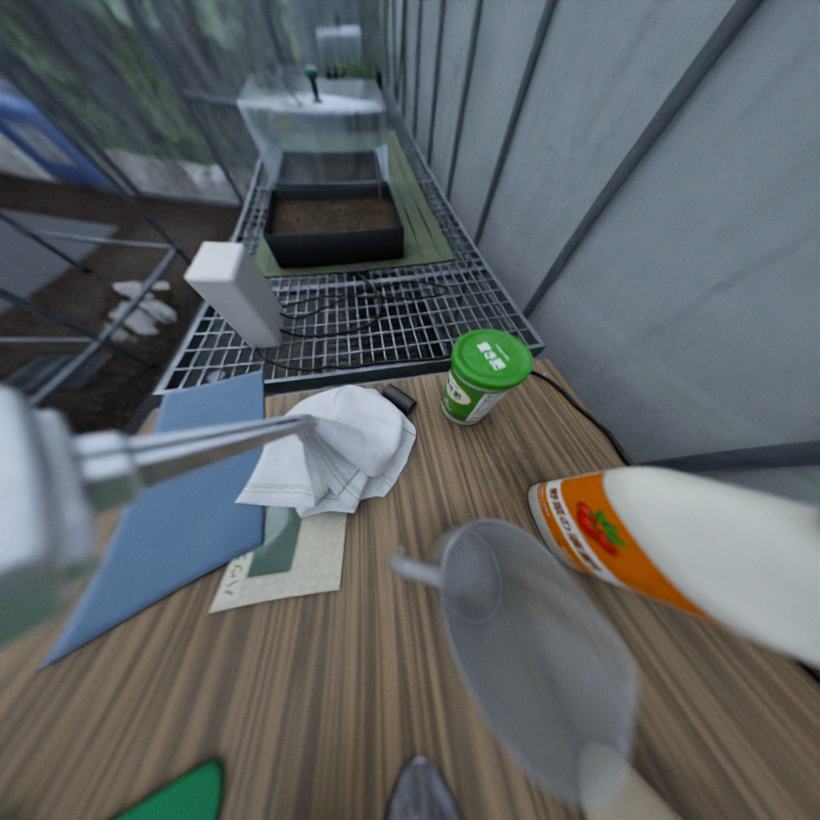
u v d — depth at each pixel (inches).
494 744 7.78
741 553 5.20
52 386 42.66
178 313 65.90
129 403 49.72
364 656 8.48
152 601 9.54
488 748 7.75
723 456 12.83
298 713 8.08
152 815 7.67
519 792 7.53
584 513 7.74
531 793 7.54
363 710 8.02
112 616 9.48
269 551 10.02
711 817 7.69
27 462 4.16
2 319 62.26
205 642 8.95
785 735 8.36
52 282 70.62
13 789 8.28
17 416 4.70
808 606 4.92
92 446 4.88
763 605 5.22
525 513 10.62
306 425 8.17
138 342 59.45
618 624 8.98
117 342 59.31
